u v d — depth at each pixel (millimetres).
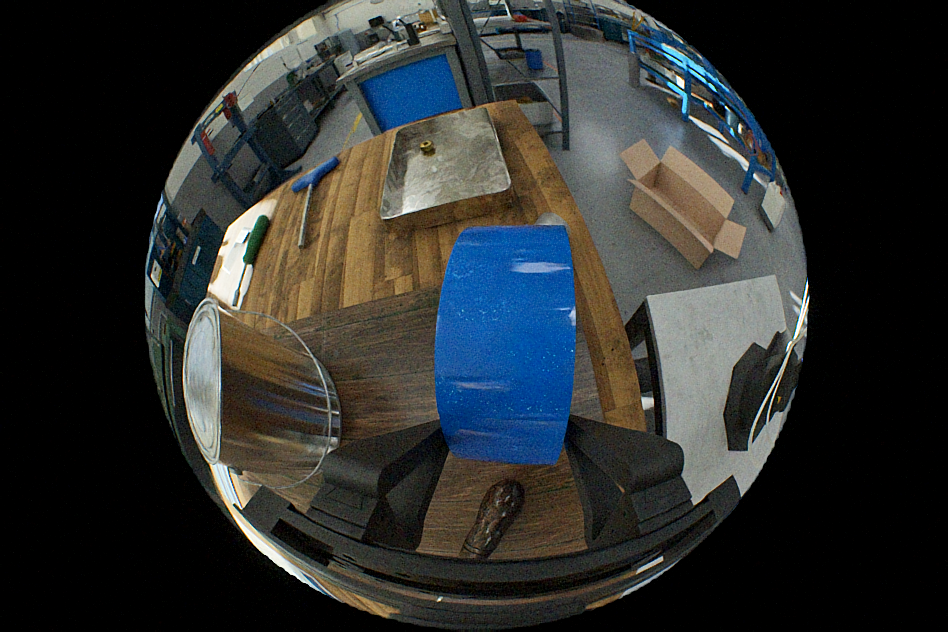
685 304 363
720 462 225
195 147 789
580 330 220
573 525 151
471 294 103
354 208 343
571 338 91
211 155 1000
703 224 1093
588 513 74
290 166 2391
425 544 162
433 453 110
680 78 1231
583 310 227
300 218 372
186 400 106
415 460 84
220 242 1221
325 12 1614
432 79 1067
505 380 94
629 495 51
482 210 282
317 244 331
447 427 103
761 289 317
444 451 115
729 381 286
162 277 702
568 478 172
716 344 320
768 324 283
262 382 145
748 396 230
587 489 83
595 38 3091
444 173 329
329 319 275
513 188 298
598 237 1226
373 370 241
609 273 1143
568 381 89
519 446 101
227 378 110
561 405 90
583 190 1360
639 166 1085
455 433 104
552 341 92
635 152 1081
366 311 268
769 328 279
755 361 267
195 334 131
